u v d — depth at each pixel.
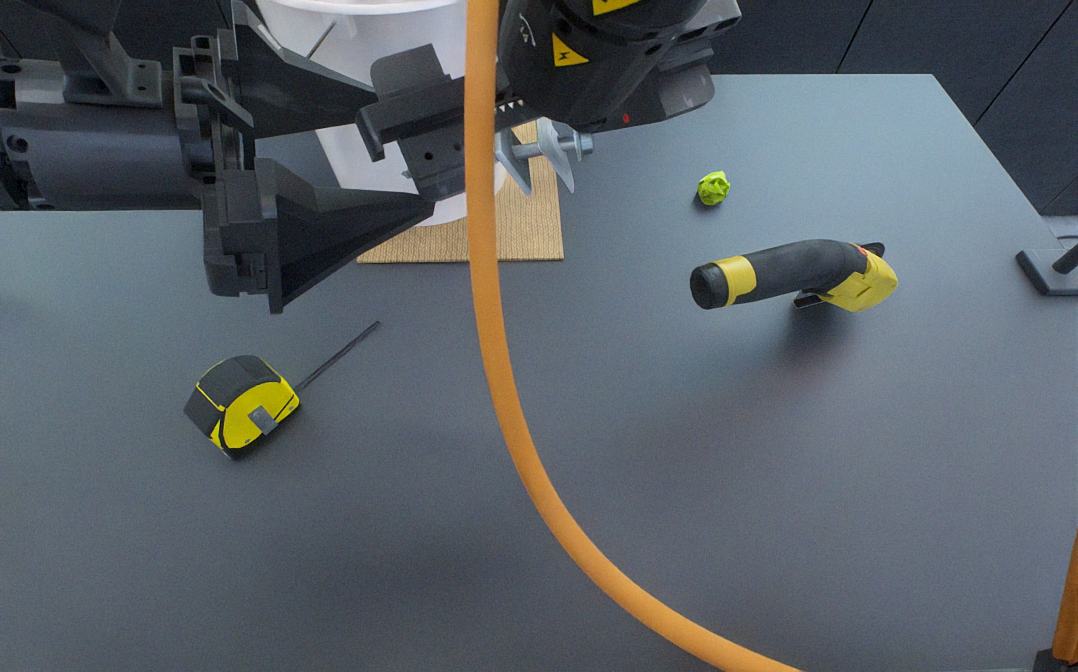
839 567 0.460
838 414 0.538
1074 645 0.254
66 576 0.445
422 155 0.215
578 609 0.439
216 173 0.215
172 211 0.671
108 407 0.527
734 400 0.544
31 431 0.512
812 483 0.499
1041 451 0.520
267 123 0.299
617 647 0.424
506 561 0.457
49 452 0.501
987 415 0.540
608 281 0.624
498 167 0.655
